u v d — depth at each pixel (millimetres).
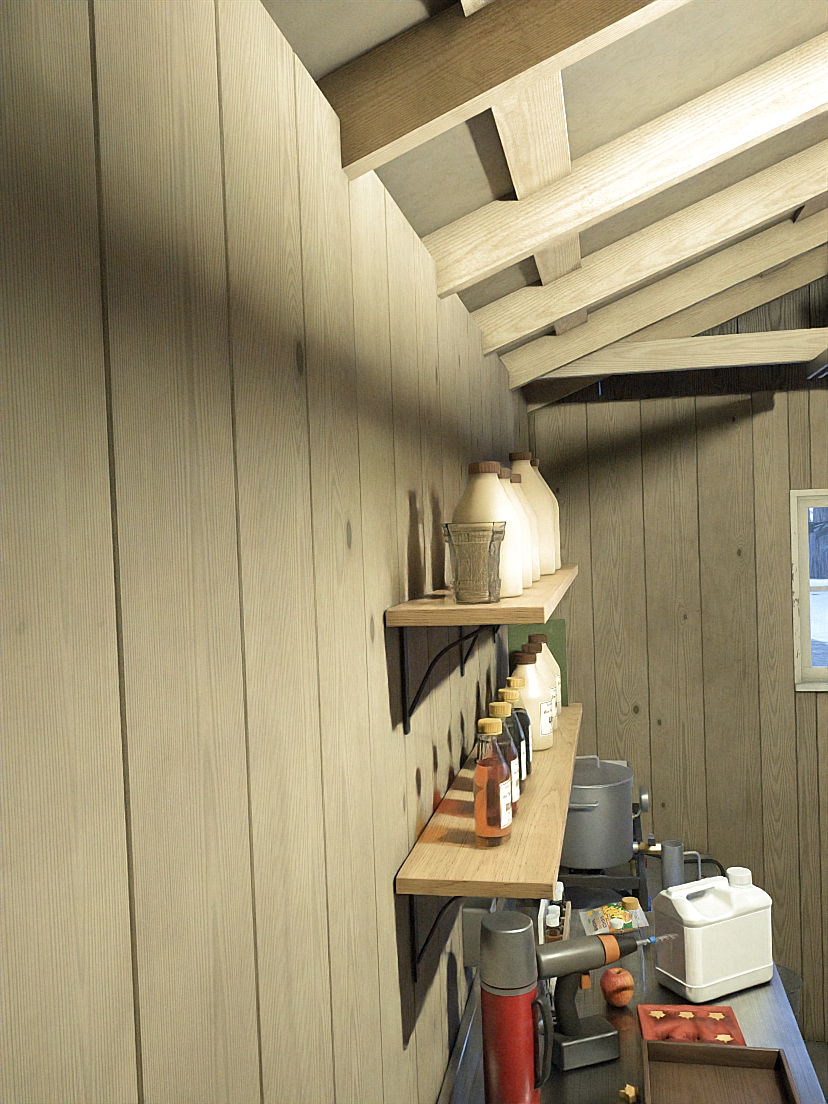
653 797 3496
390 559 1265
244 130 789
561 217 1634
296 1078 844
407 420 1398
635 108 1524
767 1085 1619
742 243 2735
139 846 581
